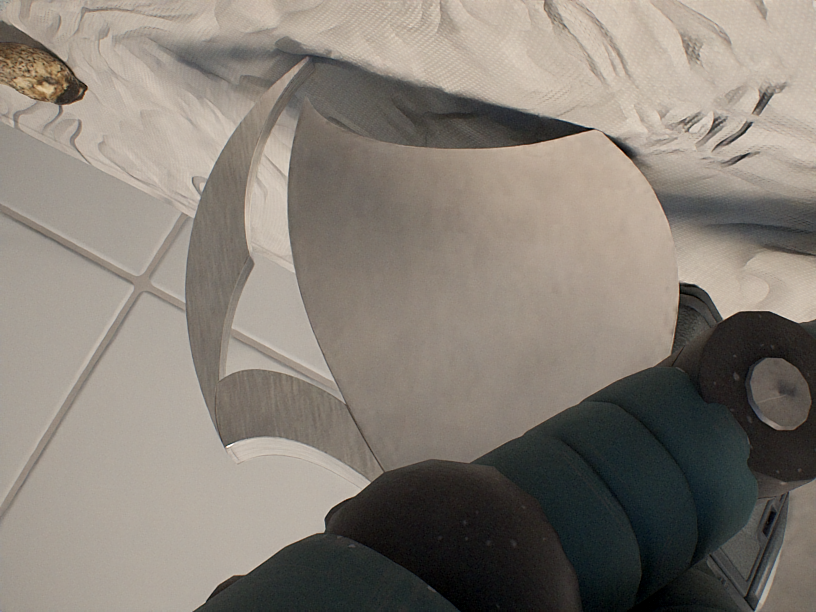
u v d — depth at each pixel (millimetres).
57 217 571
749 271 292
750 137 245
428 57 277
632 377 110
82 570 522
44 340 552
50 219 570
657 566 100
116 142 417
